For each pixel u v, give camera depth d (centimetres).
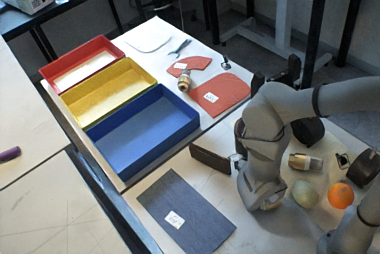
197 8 266.5
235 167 84.5
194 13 269.8
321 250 66.7
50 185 60.2
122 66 119.1
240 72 110.9
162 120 101.6
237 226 75.3
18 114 75.8
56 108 228.6
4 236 54.5
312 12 153.3
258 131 48.9
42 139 68.8
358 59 200.9
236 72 111.2
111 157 95.2
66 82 122.7
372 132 170.8
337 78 201.8
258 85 80.2
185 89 108.1
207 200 81.1
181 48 125.2
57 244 52.0
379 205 44.6
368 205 46.9
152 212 80.9
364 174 71.2
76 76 124.1
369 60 195.1
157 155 91.2
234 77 109.0
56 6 171.9
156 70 119.4
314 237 70.4
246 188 67.8
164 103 106.6
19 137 70.5
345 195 69.6
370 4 173.4
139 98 102.9
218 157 80.6
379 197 43.6
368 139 168.3
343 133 87.2
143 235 154.7
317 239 70.0
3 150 68.6
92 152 98.1
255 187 63.7
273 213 75.8
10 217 56.9
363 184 72.9
